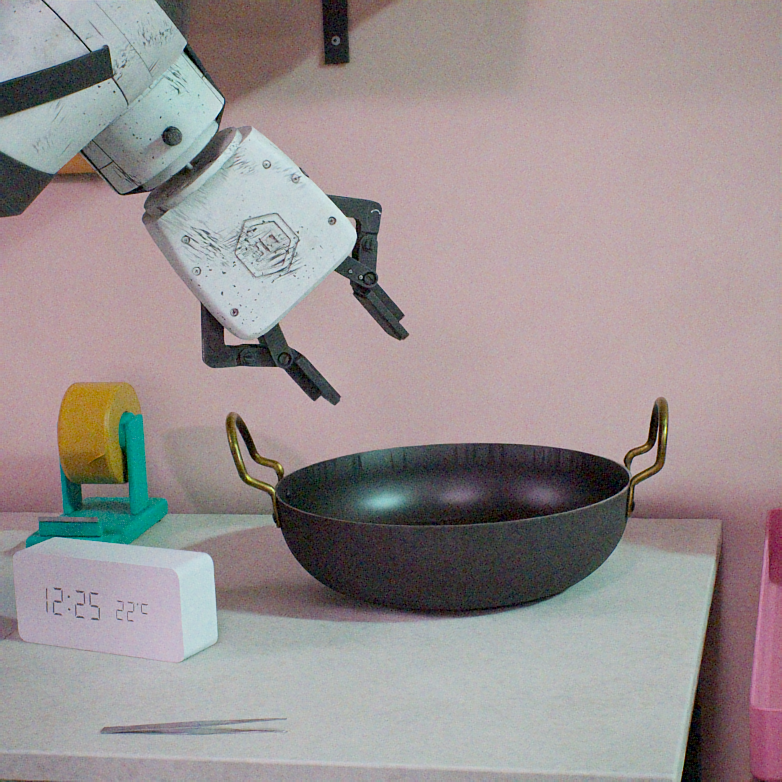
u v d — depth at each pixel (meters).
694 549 1.631
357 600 1.529
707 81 1.670
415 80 1.723
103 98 1.046
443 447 1.696
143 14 1.036
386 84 1.729
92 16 1.026
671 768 1.161
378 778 1.191
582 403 1.746
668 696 1.283
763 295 1.694
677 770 1.164
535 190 1.719
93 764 1.229
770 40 1.653
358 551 1.446
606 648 1.386
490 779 1.176
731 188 1.683
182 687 1.344
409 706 1.286
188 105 1.148
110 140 1.143
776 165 1.671
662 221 1.701
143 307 1.816
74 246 1.818
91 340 1.833
